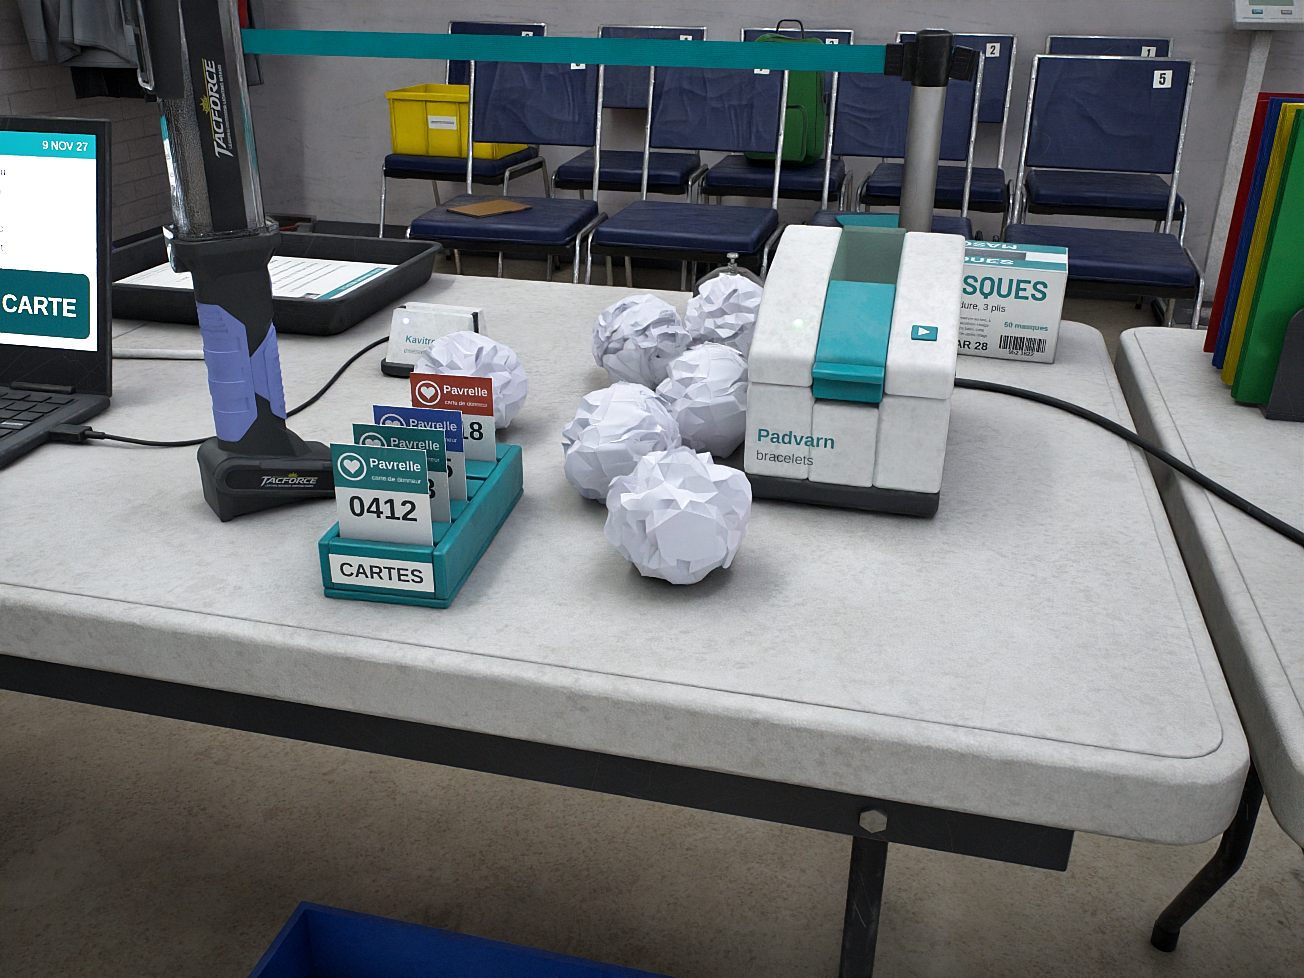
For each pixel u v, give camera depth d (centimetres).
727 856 152.5
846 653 61.1
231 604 65.1
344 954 122.1
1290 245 89.8
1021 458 85.3
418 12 423.2
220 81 65.6
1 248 92.1
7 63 371.8
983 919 142.9
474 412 73.9
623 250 291.8
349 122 446.6
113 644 65.3
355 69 437.5
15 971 134.2
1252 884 148.7
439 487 66.2
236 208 68.6
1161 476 88.6
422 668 60.7
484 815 159.3
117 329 112.3
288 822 157.6
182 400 94.7
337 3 429.1
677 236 285.4
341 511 64.5
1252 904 145.5
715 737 57.8
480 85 325.5
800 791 62.1
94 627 65.2
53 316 92.0
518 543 72.2
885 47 212.8
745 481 66.2
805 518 75.8
